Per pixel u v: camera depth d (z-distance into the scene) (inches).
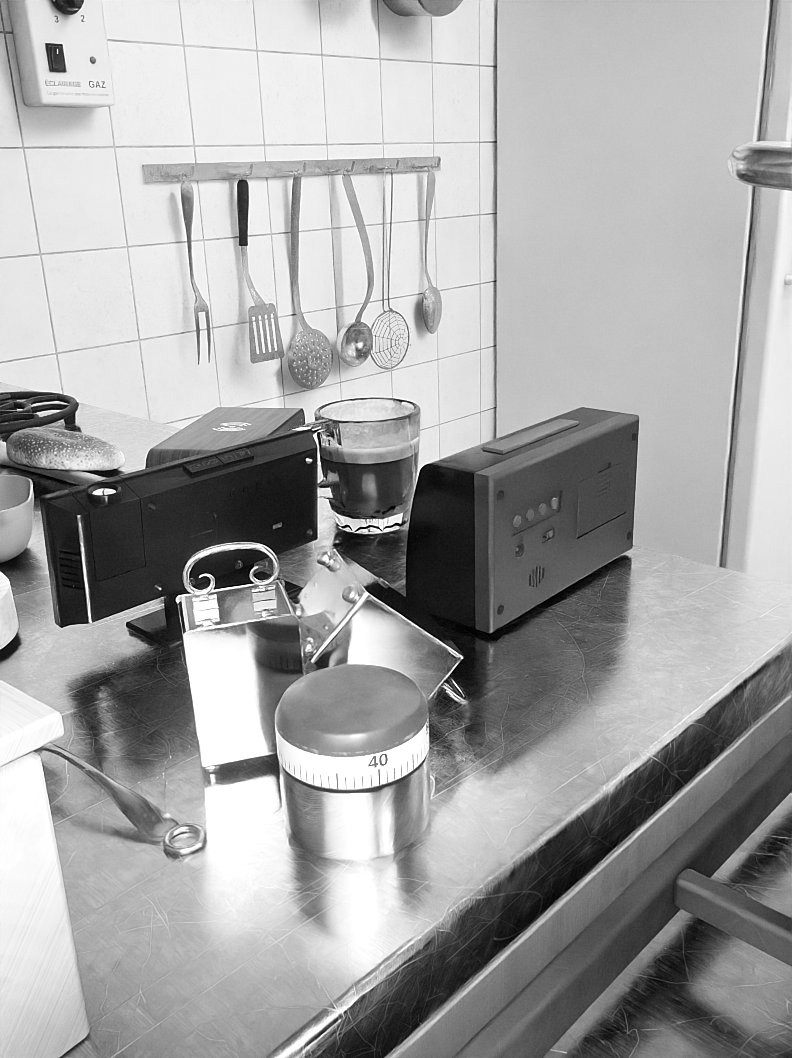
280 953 13.58
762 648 21.42
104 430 41.98
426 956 13.83
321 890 14.72
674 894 14.87
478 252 87.36
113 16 58.92
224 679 17.03
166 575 22.85
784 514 82.88
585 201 80.81
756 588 24.38
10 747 10.68
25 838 11.07
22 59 54.87
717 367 76.78
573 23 77.34
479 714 19.25
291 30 68.16
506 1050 12.12
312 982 13.08
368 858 15.16
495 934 15.11
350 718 14.71
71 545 21.04
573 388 86.65
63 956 11.83
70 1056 12.14
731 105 70.67
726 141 71.59
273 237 70.81
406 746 14.85
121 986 13.14
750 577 25.03
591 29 76.45
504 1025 12.36
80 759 17.00
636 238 78.56
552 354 87.21
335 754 14.51
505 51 82.21
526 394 90.43
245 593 17.92
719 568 25.64
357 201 73.27
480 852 15.40
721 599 23.85
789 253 72.43
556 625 22.82
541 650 21.68
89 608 21.61
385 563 26.77
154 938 13.94
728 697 19.88
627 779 17.33
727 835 16.10
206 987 13.07
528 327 88.21
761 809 17.03
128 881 15.08
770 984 14.69
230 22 64.63
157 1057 12.08
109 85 57.36
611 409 84.52
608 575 25.46
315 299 74.91
